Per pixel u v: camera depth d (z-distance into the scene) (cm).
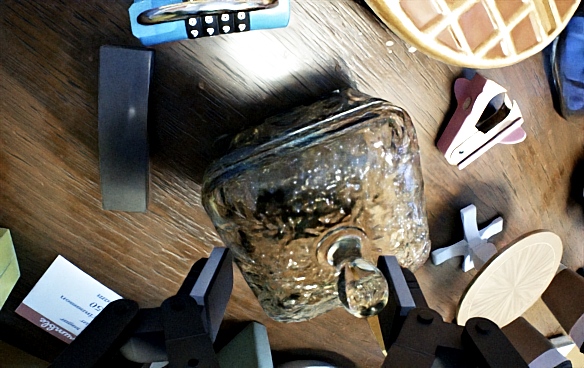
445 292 29.8
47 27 14.2
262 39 17.0
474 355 8.6
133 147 17.1
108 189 17.9
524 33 15.5
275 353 28.7
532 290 22.5
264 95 18.4
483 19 14.9
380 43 18.3
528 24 15.3
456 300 31.0
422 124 21.2
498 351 8.2
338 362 31.4
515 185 25.6
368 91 19.5
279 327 27.1
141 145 17.2
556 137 24.4
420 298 11.6
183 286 12.0
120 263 21.3
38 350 23.7
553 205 28.2
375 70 19.0
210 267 12.6
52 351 24.0
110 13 14.8
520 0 14.7
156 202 19.9
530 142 23.9
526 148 24.1
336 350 30.3
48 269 20.3
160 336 9.7
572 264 34.7
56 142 16.9
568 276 30.2
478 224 26.6
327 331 28.6
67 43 14.9
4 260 17.8
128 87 15.7
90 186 18.6
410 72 19.4
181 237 21.4
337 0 16.8
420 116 20.9
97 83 16.2
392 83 19.5
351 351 30.9
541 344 28.8
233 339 26.3
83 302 22.1
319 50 17.9
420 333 9.2
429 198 24.1
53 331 22.9
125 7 14.8
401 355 7.8
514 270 20.4
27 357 25.8
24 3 13.4
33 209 18.3
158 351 9.9
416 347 8.7
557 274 31.2
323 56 18.1
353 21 17.5
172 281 22.8
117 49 14.8
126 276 21.9
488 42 15.3
